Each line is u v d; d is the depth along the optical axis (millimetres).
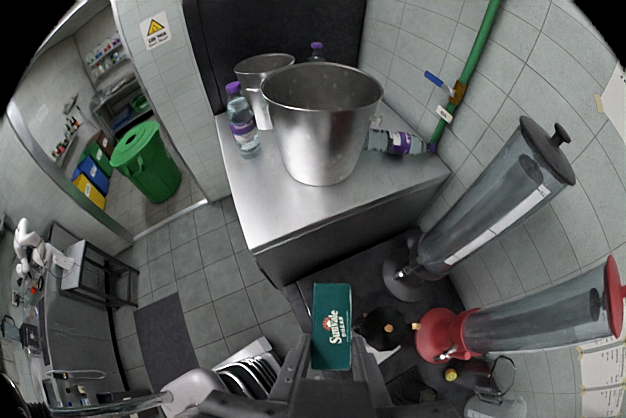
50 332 481
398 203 580
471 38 254
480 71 298
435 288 725
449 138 505
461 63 329
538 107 218
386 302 702
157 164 1515
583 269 224
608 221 139
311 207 478
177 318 1442
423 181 529
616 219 116
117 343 1270
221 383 671
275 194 489
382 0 362
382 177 523
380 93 340
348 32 524
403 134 507
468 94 369
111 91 1761
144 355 1277
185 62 727
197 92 941
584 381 173
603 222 153
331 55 603
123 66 1633
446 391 577
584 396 151
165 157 1597
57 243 778
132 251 1634
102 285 1315
